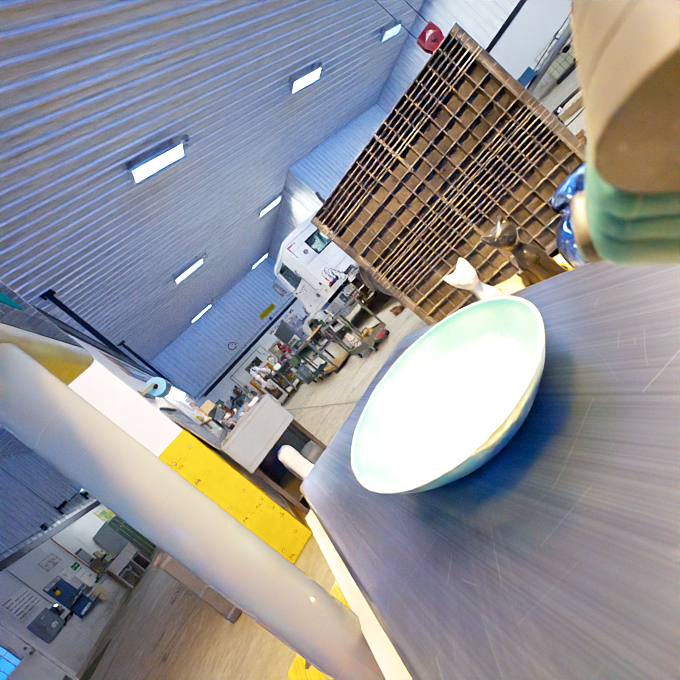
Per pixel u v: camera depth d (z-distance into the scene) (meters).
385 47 10.535
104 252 6.381
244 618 2.094
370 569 0.147
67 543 7.731
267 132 8.234
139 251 7.309
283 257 7.321
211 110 6.069
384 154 1.979
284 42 6.395
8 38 3.109
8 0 2.951
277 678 1.444
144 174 5.556
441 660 0.095
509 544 0.103
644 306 0.125
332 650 0.140
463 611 0.100
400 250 2.103
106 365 2.396
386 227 2.077
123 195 5.733
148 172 5.600
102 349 3.032
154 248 7.775
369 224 2.132
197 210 8.101
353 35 8.353
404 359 0.254
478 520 0.118
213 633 2.316
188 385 13.585
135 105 4.724
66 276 6.009
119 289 7.732
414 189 1.968
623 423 0.100
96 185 5.151
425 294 2.203
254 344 15.094
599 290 0.154
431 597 0.112
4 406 0.129
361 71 10.322
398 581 0.129
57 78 3.692
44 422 0.131
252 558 0.142
